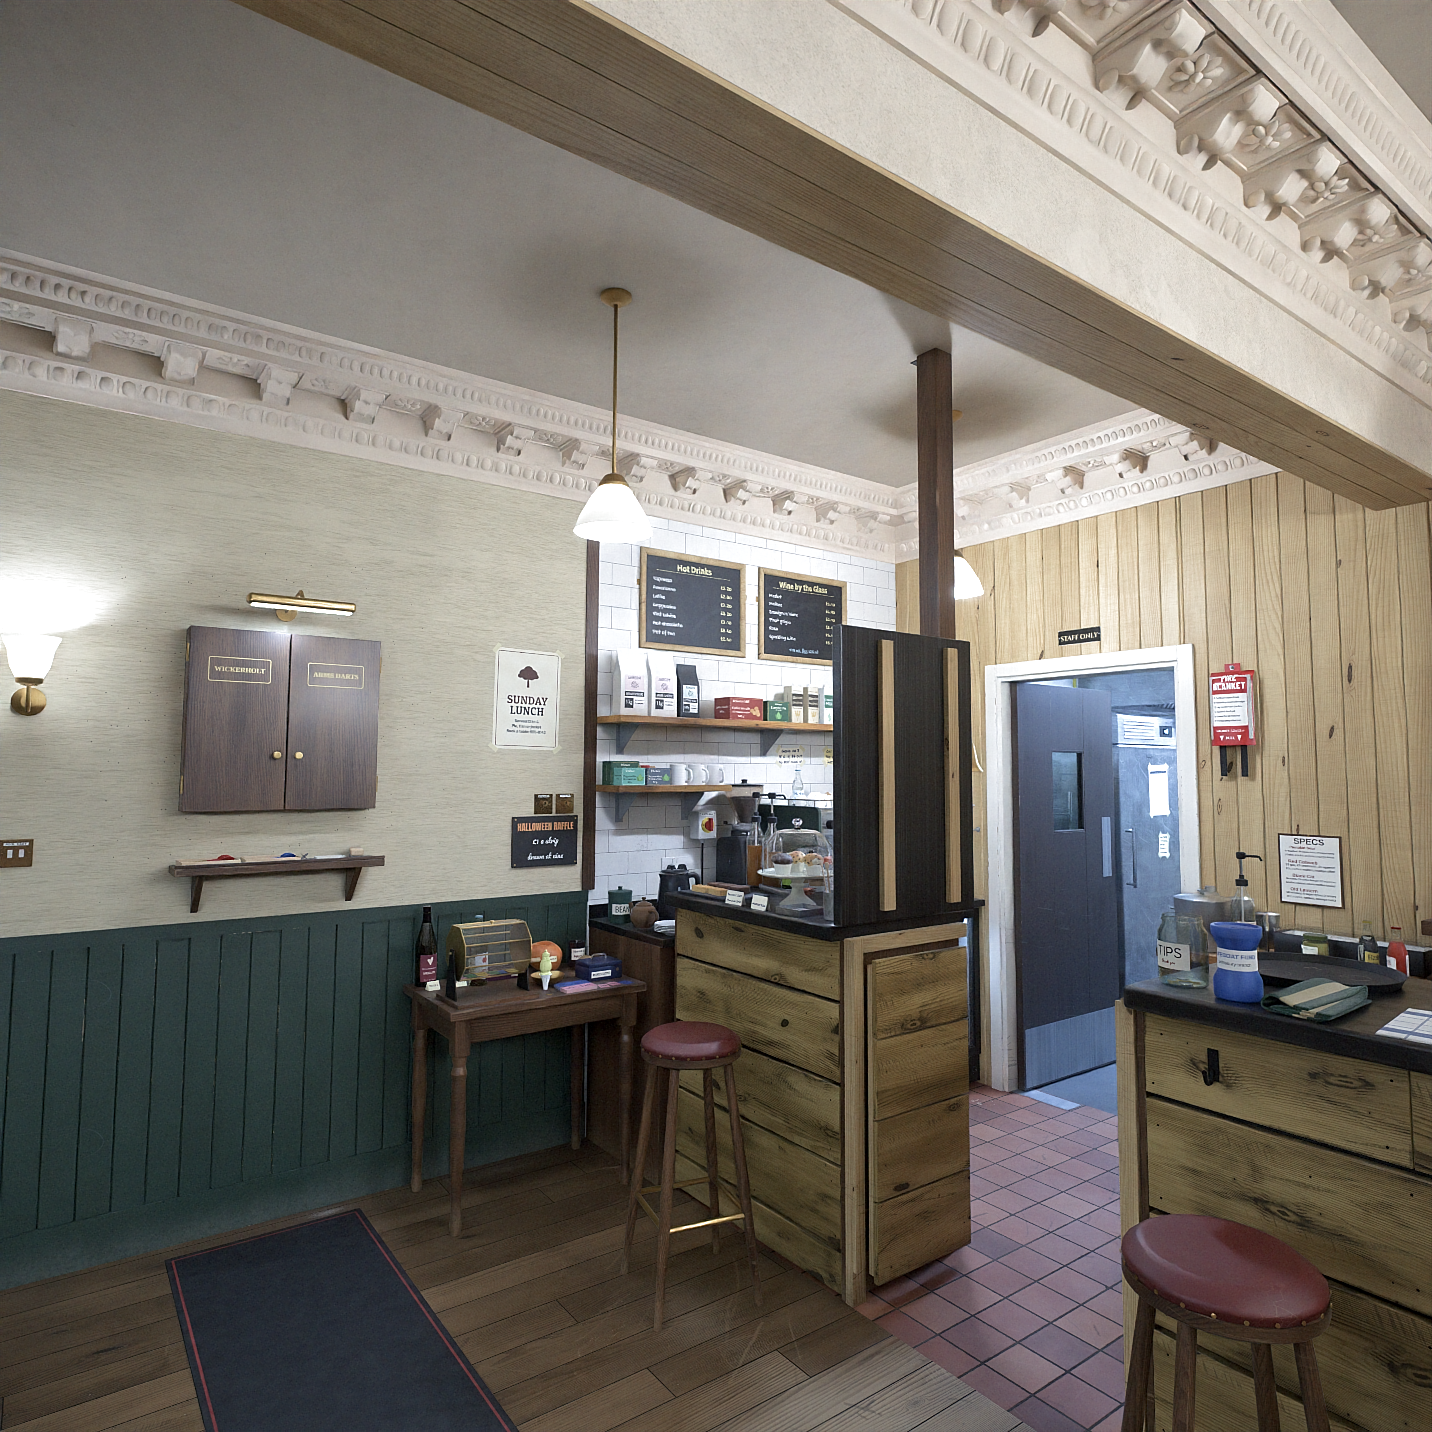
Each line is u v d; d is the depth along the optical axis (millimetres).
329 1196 3292
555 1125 3821
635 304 2925
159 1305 2669
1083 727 4931
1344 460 2799
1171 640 3929
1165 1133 1965
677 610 4330
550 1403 2264
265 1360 2417
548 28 1182
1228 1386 1840
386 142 2174
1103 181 1843
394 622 3549
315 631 3376
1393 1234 1631
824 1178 2796
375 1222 3163
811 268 2711
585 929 3960
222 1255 2937
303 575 3362
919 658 2982
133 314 2856
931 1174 2829
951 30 1532
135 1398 2275
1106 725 5062
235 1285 2767
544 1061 3818
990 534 4693
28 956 2829
